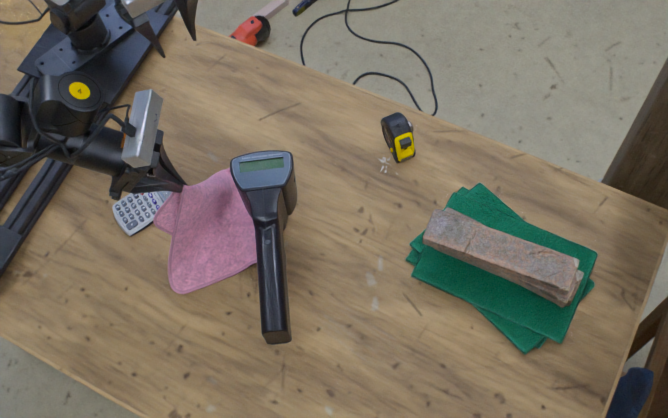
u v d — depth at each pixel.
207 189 1.055
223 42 1.302
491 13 2.181
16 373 1.777
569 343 1.040
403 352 1.047
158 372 1.052
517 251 1.011
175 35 1.314
